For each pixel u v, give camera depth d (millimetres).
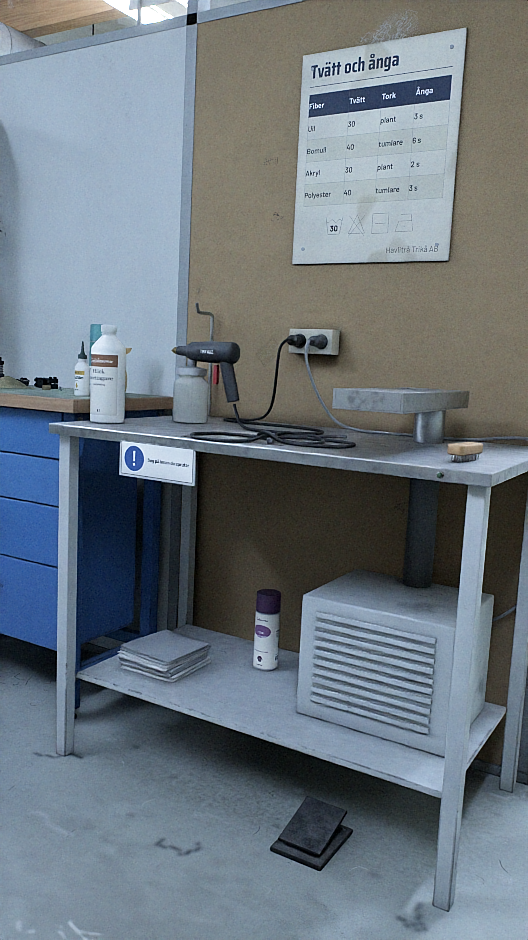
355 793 1885
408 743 1679
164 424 1984
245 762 2005
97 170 2481
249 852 1640
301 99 2092
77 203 2536
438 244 1939
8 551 2237
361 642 1705
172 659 1943
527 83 1807
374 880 1570
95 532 2238
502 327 1888
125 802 1800
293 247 2145
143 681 1952
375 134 1997
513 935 1436
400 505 2065
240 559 2341
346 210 2056
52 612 2169
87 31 5370
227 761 2006
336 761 1624
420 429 1834
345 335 2099
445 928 1445
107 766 1953
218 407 2330
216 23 2211
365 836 1715
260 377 2247
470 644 1415
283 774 1956
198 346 2014
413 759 1630
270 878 1561
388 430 2062
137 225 2420
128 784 1876
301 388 2182
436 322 1969
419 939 1414
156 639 2075
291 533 2243
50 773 1908
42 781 1871
